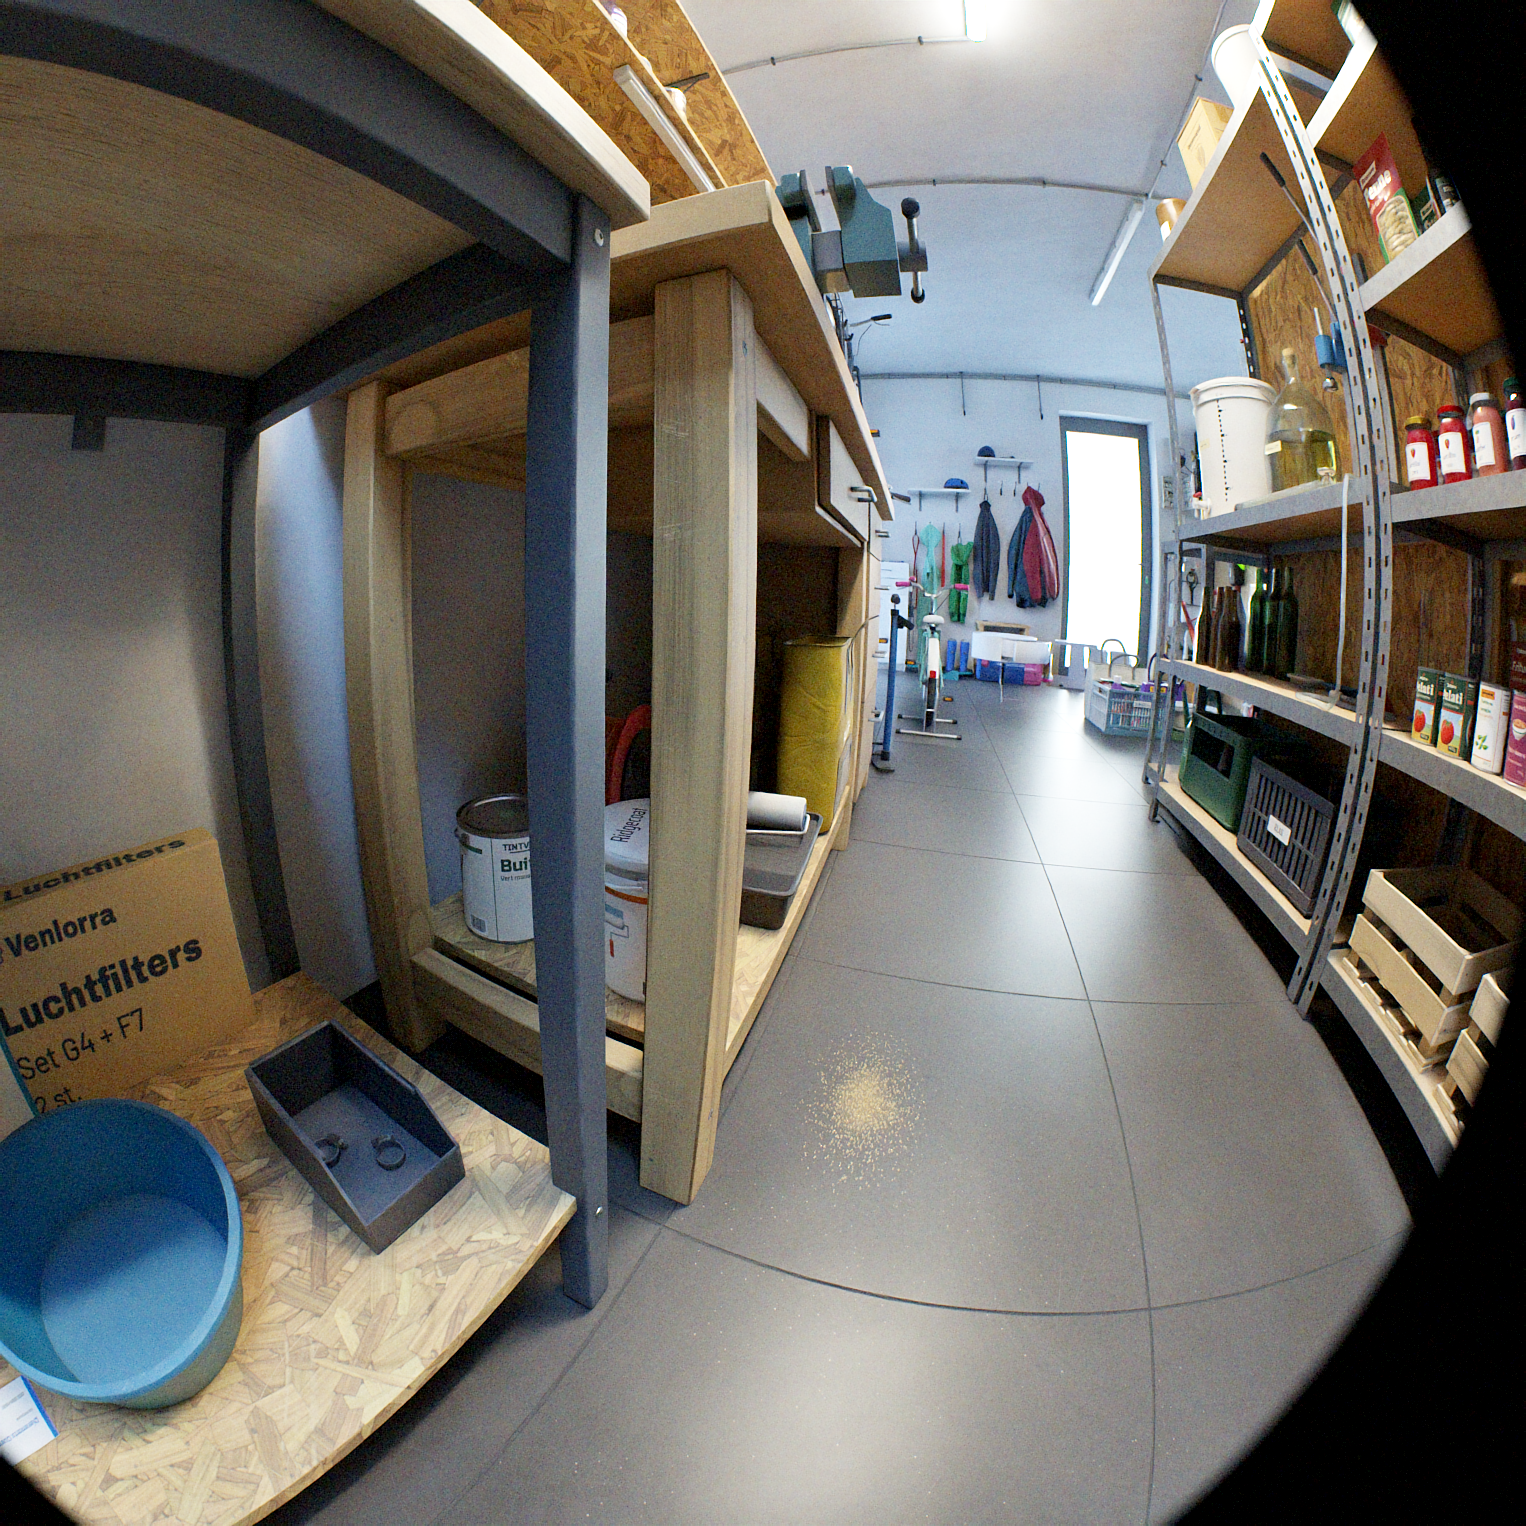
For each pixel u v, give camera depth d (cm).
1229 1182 25.9
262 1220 27.0
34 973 27.0
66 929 30.8
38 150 10.2
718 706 44.2
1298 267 58.6
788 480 78.7
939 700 348.8
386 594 67.4
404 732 71.4
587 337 28.7
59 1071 27.0
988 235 238.4
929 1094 62.7
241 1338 17.0
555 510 29.6
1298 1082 29.9
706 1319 36.7
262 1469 8.7
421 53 15.4
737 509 42.9
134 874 38.0
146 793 48.4
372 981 78.6
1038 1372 20.2
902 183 215.7
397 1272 26.5
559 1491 18.8
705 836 45.8
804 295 43.3
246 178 20.1
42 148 10.3
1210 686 102.9
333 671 72.3
